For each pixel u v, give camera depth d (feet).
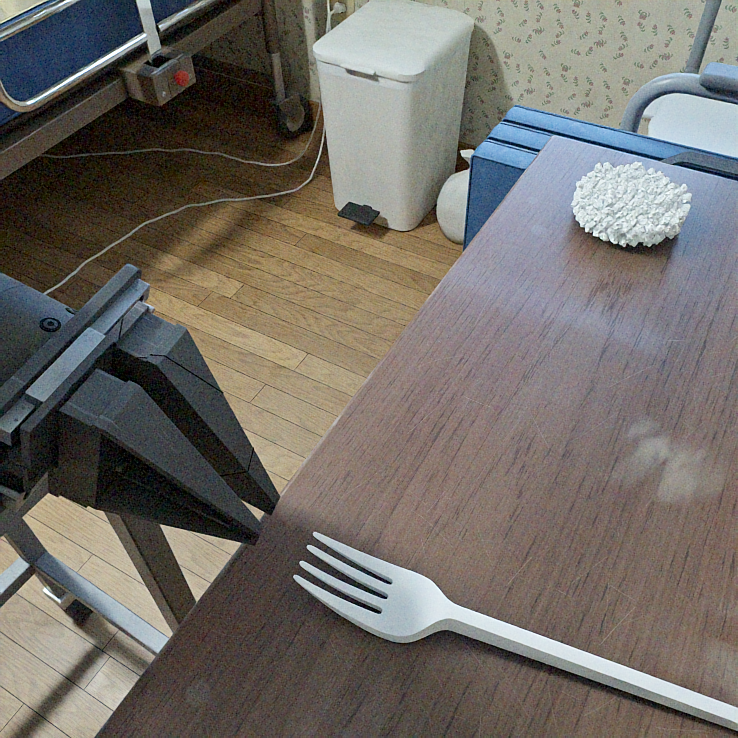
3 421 0.896
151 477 1.094
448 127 5.776
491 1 5.438
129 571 4.077
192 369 1.049
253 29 6.732
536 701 1.069
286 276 5.676
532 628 1.139
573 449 1.358
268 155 6.806
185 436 1.092
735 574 1.188
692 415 1.401
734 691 1.071
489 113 6.056
